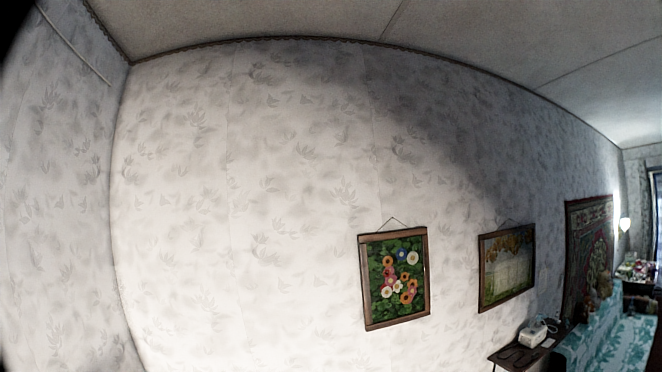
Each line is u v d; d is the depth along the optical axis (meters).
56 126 0.242
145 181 0.624
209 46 0.688
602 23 0.367
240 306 0.709
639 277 1.366
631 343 0.861
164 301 0.627
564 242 1.248
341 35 0.825
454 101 0.981
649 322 0.854
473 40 0.822
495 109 1.065
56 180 0.276
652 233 1.538
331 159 0.813
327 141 0.811
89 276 0.410
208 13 0.534
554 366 1.050
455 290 0.939
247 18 0.626
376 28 0.791
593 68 0.724
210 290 0.682
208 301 0.678
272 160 0.758
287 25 0.717
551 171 1.213
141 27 0.435
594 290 1.384
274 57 0.764
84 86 0.329
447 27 0.758
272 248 0.749
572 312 1.312
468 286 0.961
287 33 0.766
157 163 0.639
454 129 0.969
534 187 1.134
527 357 0.868
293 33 0.772
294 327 0.755
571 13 0.430
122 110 0.581
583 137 1.490
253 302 0.722
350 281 0.816
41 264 0.194
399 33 0.823
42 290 0.178
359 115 0.847
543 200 1.162
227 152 0.716
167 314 0.627
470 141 0.993
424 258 0.877
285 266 0.758
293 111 0.781
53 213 0.266
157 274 0.626
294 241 0.769
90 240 0.442
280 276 0.752
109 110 0.511
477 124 1.014
